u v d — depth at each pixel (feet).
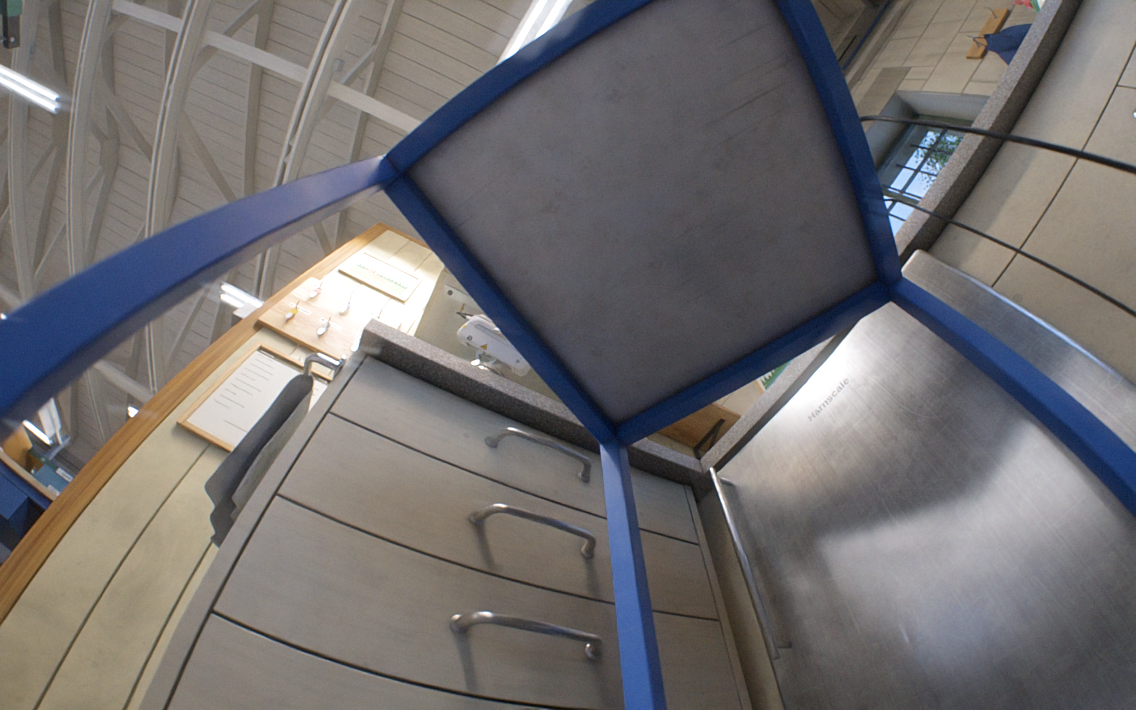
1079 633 0.607
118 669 0.936
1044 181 1.282
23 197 6.530
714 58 1.174
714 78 1.208
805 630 1.462
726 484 2.311
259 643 0.823
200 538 1.686
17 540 2.296
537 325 1.641
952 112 4.266
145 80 8.608
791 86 1.218
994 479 1.086
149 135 10.105
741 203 1.430
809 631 1.444
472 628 1.235
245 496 1.305
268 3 7.411
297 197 0.747
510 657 1.214
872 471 1.567
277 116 10.021
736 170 1.369
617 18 1.043
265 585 0.958
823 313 1.663
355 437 1.586
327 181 0.867
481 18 8.259
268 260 8.523
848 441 1.749
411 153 1.206
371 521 1.347
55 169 9.299
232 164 11.152
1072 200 1.138
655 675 0.996
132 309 0.359
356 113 10.043
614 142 1.309
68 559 1.072
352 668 0.929
